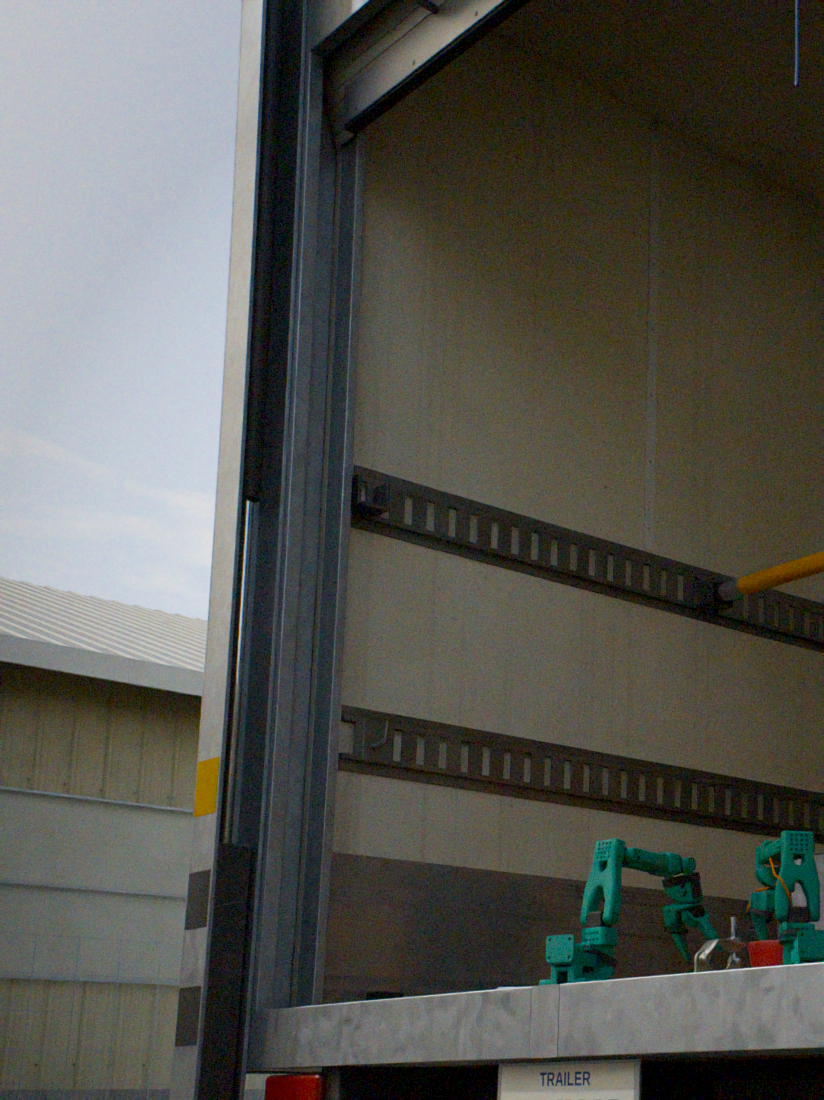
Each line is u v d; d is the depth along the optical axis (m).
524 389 3.666
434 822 3.347
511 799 3.483
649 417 3.907
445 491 3.483
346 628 3.275
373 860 3.238
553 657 3.613
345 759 3.228
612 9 3.673
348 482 3.257
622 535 3.800
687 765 3.835
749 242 4.232
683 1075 2.725
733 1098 2.447
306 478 3.281
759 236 4.261
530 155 3.777
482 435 3.570
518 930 3.445
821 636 4.209
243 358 3.172
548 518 3.659
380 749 3.267
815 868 2.680
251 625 3.179
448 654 3.428
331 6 3.305
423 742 3.357
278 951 3.098
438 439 3.490
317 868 3.106
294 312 3.252
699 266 4.097
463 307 3.585
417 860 3.308
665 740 3.800
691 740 3.854
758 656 4.044
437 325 3.532
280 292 3.285
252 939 3.002
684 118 4.054
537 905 3.486
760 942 2.754
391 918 3.247
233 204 3.291
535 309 3.721
